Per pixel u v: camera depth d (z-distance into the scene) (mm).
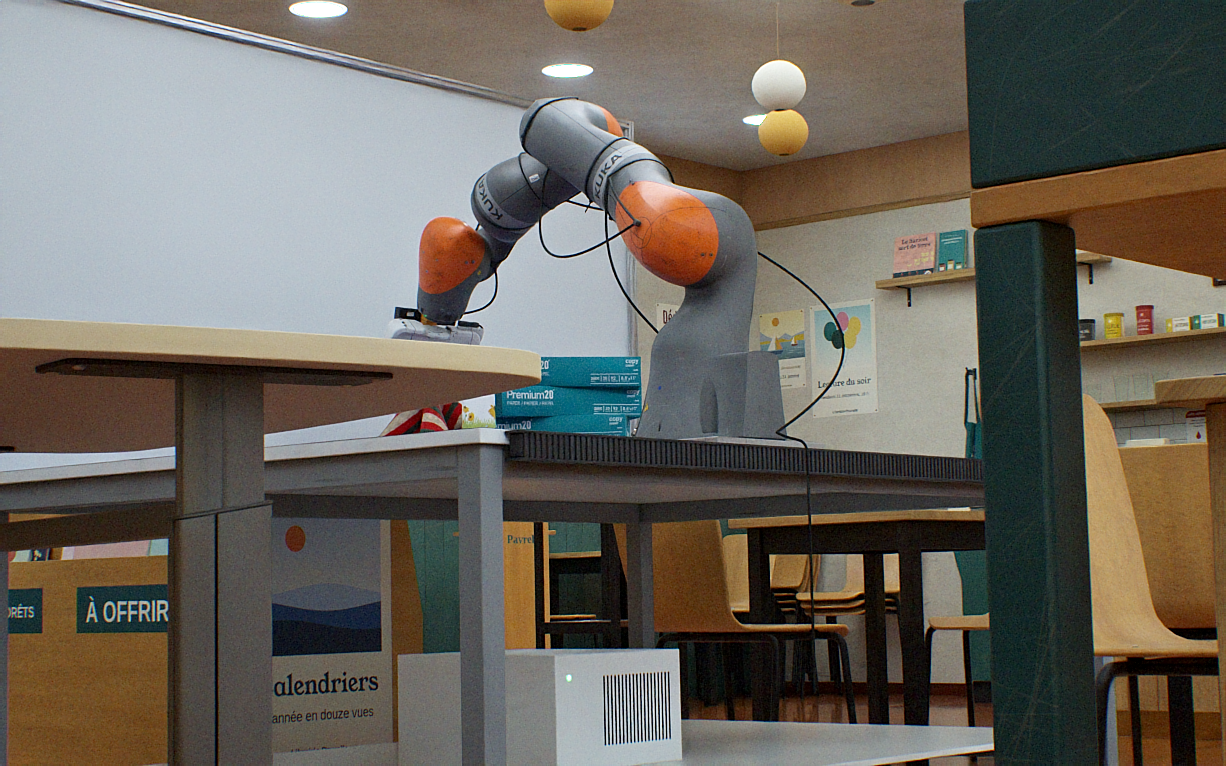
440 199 4926
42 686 4790
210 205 4414
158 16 4329
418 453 3180
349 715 4699
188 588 1911
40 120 4117
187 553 1914
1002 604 1086
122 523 2093
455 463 3129
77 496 3718
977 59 1117
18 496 3832
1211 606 4609
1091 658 1089
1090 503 3226
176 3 8387
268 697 1946
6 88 4065
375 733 4751
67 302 4128
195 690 1904
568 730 3719
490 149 5068
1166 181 1041
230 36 4469
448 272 4234
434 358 2001
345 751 4358
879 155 11365
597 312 5311
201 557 1919
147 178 4298
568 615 9734
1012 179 1099
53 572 4790
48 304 4095
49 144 4128
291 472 3361
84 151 4188
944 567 10934
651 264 3698
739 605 10888
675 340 3690
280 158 4569
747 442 3588
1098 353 10437
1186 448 4581
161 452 4266
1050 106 1086
